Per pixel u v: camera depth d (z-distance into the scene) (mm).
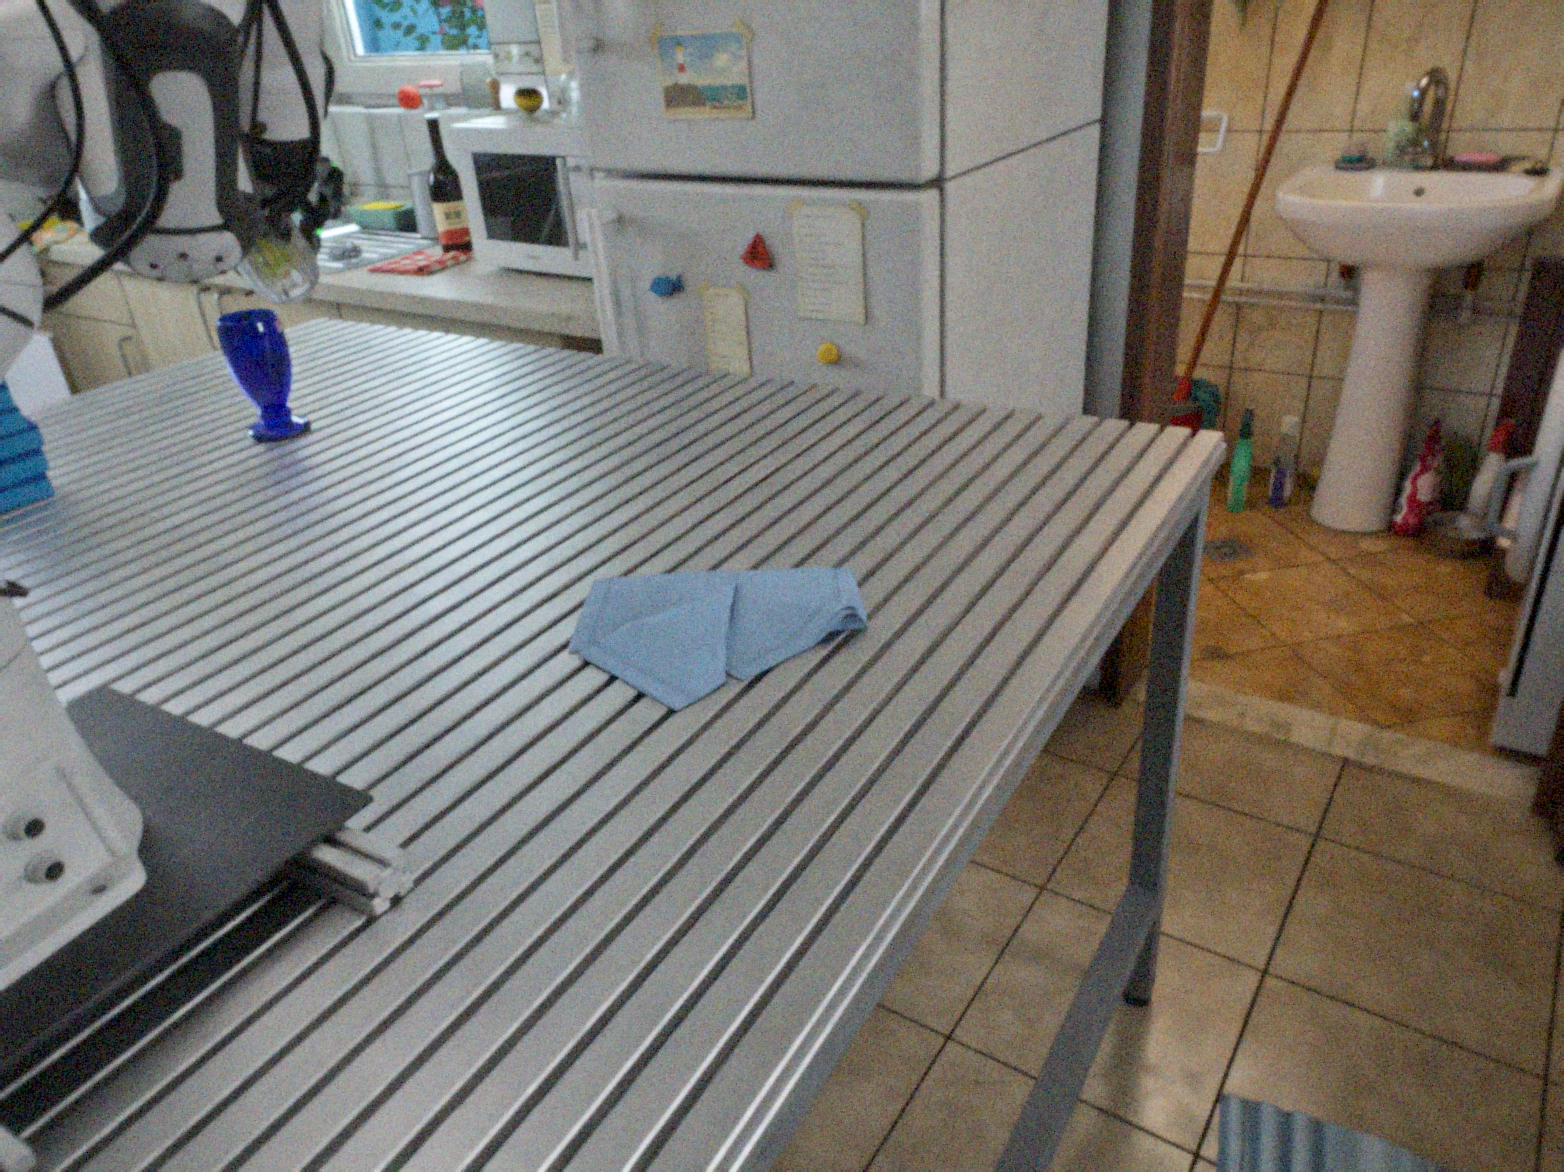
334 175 1149
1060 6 1609
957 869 773
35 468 1312
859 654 907
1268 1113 1458
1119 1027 1600
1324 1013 1601
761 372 1655
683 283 1667
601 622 976
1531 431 2782
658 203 1631
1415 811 1947
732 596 960
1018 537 1070
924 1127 1484
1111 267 1946
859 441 1312
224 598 1070
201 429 1504
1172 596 1322
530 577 1065
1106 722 2222
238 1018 626
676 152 1577
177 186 665
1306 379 3060
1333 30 2707
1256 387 3140
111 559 1163
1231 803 1993
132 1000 646
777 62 1435
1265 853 1881
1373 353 2673
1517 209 2306
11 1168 526
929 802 743
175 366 1777
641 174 1707
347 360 1748
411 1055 596
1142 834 1491
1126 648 2211
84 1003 596
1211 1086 1511
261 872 674
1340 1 2676
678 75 1522
